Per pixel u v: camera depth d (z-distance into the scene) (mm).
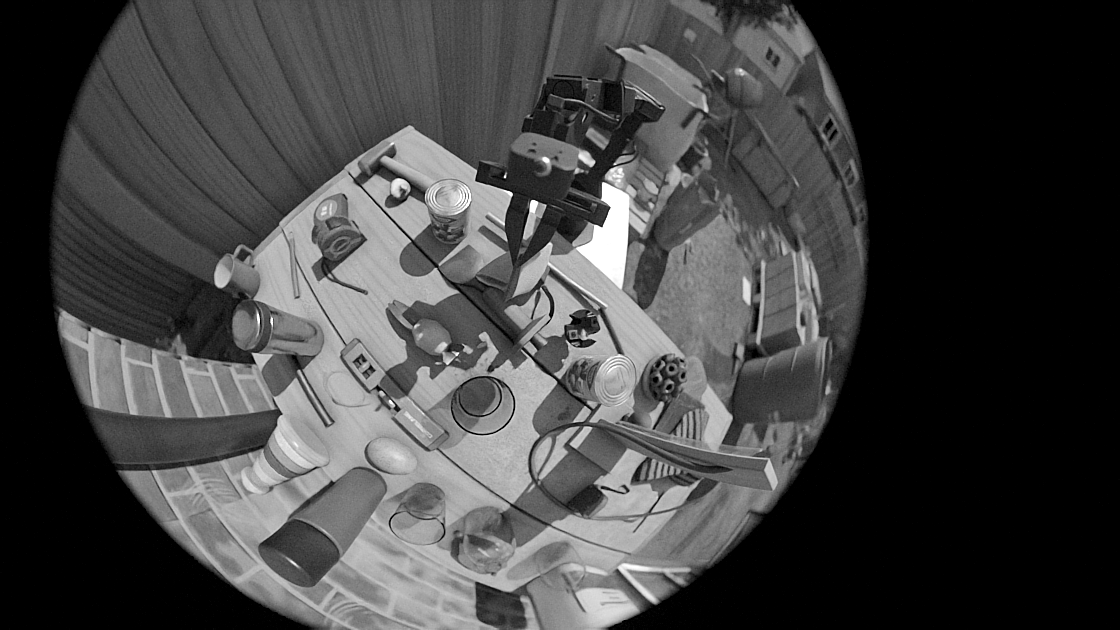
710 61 1659
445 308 393
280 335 248
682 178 1192
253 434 204
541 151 143
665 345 332
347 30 340
